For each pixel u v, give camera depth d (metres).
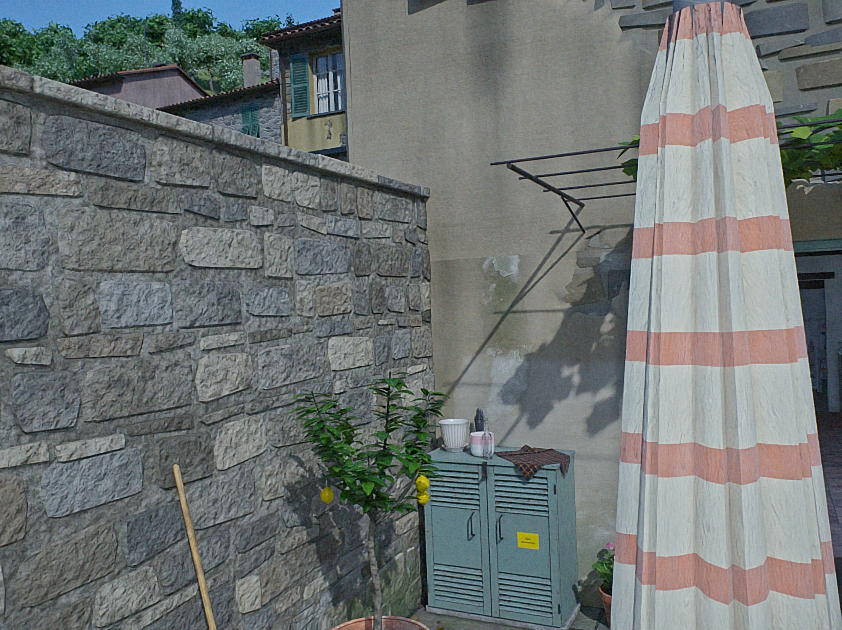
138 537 2.439
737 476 0.980
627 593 1.111
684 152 1.045
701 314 1.013
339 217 3.657
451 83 4.490
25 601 2.074
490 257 4.448
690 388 1.029
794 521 0.979
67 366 2.227
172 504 2.589
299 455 3.292
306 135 17.874
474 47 4.413
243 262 2.974
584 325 4.210
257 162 3.090
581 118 4.145
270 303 3.122
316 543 3.390
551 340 4.299
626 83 4.029
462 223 4.489
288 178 3.270
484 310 4.478
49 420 2.152
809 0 3.657
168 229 2.612
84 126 2.292
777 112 3.719
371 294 3.926
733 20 1.043
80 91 2.247
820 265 10.433
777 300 0.999
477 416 4.413
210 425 2.787
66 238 2.228
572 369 4.251
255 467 3.022
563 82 4.182
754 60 1.069
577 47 4.135
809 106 3.656
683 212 1.040
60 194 2.213
